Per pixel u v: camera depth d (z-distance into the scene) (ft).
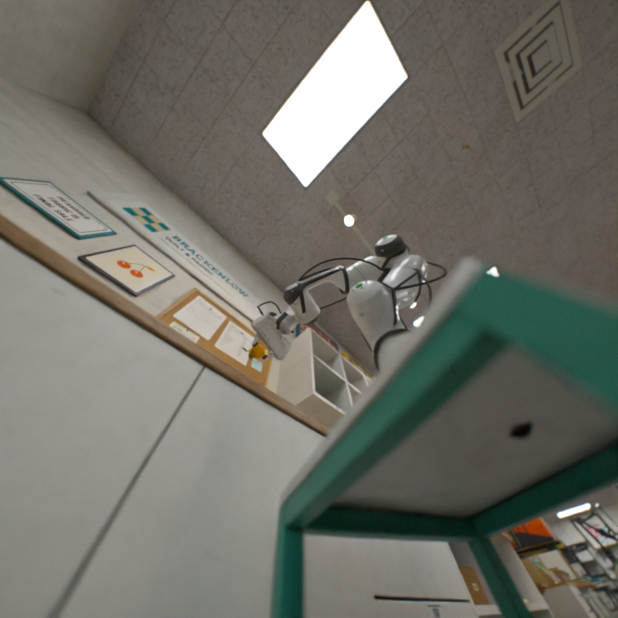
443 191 6.297
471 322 0.355
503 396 0.565
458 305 0.387
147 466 0.730
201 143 5.462
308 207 6.376
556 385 0.553
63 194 2.893
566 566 12.663
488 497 0.971
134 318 1.042
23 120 3.211
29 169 2.756
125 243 3.313
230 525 0.803
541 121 5.474
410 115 5.345
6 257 0.784
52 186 2.827
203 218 6.388
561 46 4.700
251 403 1.292
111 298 1.009
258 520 0.891
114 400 0.778
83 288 0.945
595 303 0.218
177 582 0.603
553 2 4.320
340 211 6.420
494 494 0.955
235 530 0.804
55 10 3.322
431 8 4.372
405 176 6.057
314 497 0.650
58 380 0.690
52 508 0.522
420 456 0.716
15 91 3.472
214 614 0.614
